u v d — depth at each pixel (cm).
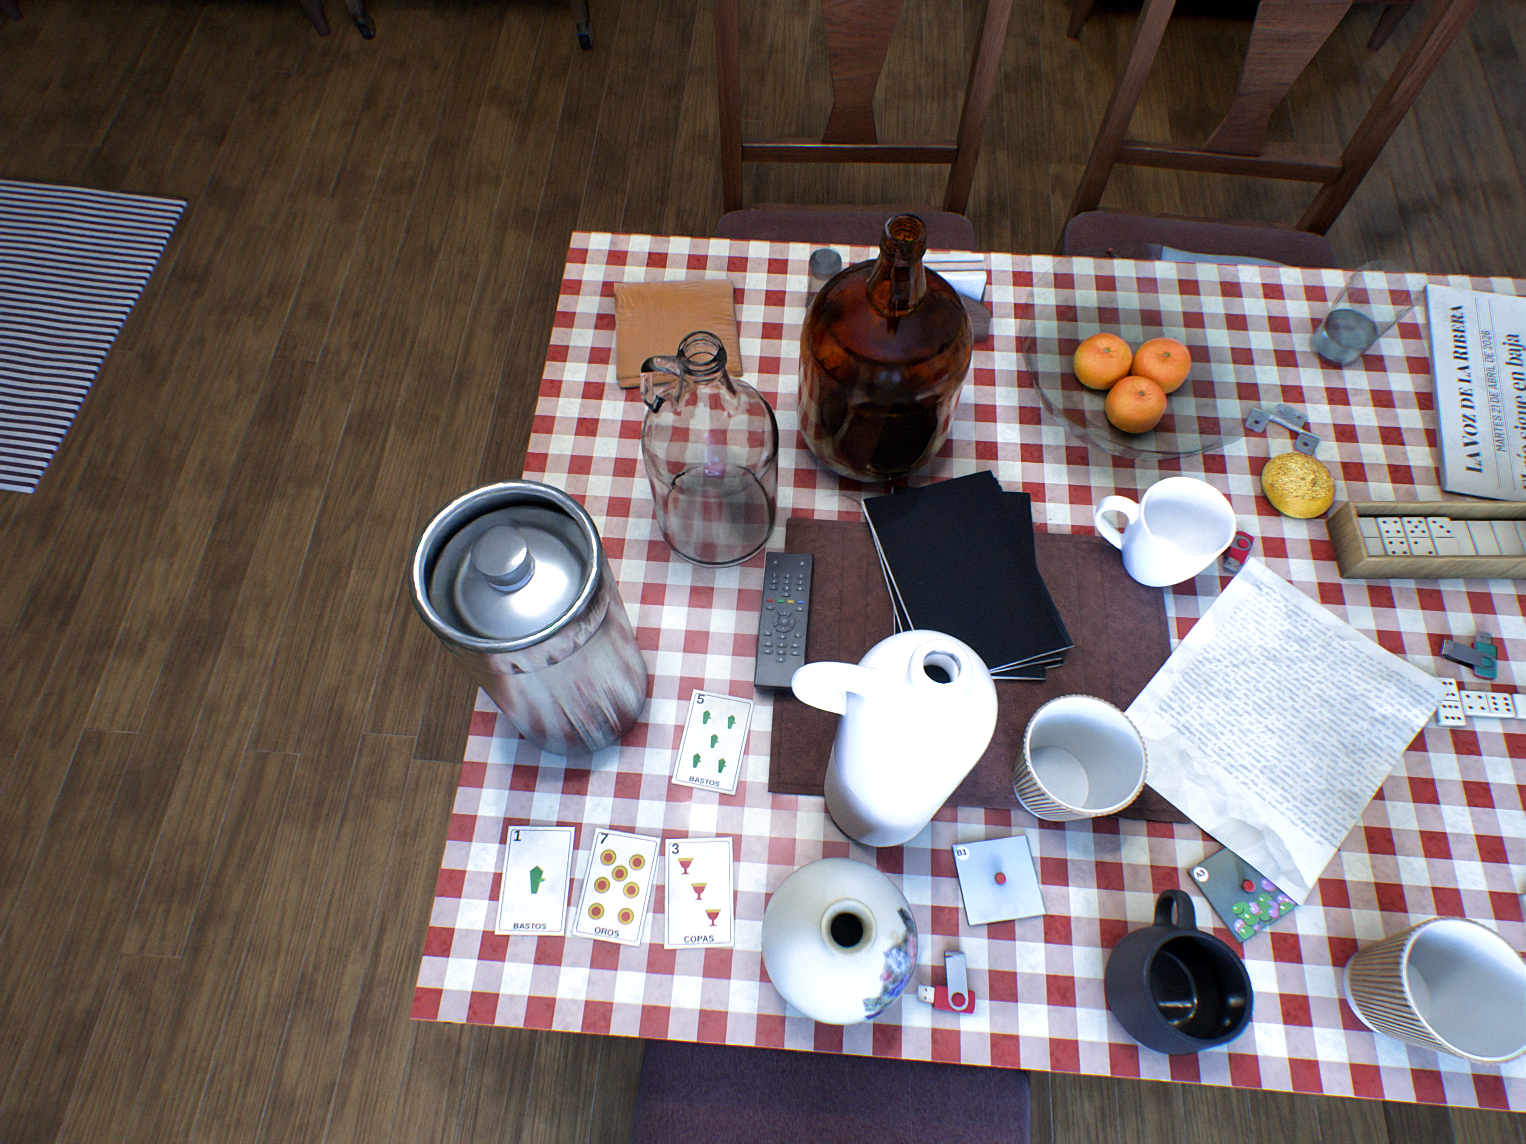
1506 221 220.6
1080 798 89.3
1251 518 102.6
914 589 95.6
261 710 173.2
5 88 242.0
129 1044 150.5
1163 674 94.6
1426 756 91.6
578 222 222.5
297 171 229.6
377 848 162.8
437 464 194.9
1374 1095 79.7
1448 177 226.5
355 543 187.4
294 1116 146.1
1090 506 103.3
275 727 171.8
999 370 110.9
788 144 153.2
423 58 246.1
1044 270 117.2
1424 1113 145.5
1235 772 91.0
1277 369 110.7
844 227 159.4
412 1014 82.6
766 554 97.9
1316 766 91.2
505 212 223.7
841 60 141.1
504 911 86.0
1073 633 96.7
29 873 161.5
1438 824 88.9
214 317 211.1
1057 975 83.7
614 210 223.8
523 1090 147.4
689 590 99.4
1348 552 98.1
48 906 159.2
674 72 243.5
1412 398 108.9
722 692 94.7
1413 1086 80.0
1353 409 108.4
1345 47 245.8
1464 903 86.0
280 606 181.8
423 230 221.5
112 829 164.4
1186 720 92.8
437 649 178.1
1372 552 97.6
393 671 176.2
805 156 154.9
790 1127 104.5
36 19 252.9
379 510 190.4
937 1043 81.5
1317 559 100.5
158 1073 148.7
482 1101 146.8
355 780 167.7
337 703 173.6
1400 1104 146.1
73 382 202.8
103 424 199.5
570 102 239.1
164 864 161.9
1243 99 143.7
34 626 180.3
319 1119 146.0
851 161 155.6
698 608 98.5
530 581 68.9
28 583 184.1
